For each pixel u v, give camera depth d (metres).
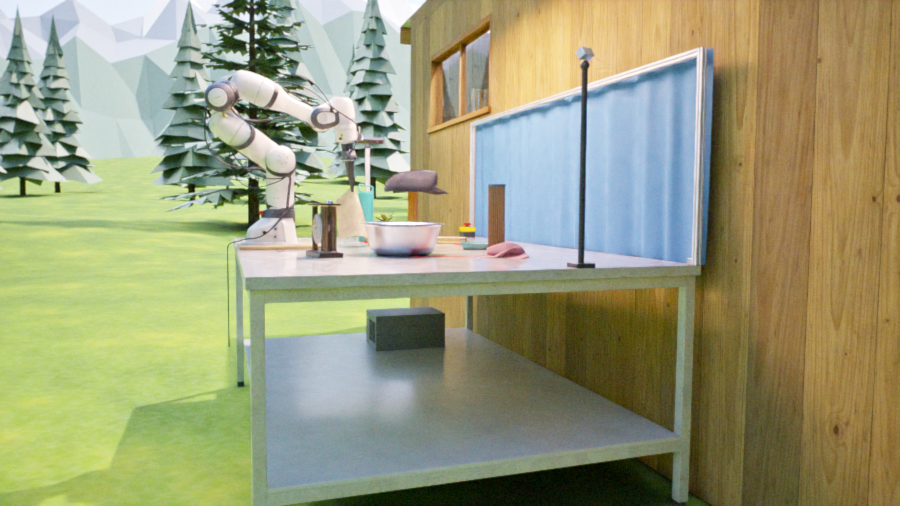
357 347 3.206
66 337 4.539
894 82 1.451
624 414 2.195
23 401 3.062
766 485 1.820
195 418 2.846
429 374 2.702
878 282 1.495
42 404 3.019
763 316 1.824
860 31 1.528
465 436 1.976
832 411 1.615
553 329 3.019
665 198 2.141
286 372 2.715
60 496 2.071
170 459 2.385
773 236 1.786
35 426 2.720
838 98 1.587
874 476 1.509
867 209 1.519
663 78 2.141
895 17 1.446
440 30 4.556
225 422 2.798
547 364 3.081
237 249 2.496
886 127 1.472
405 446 1.890
